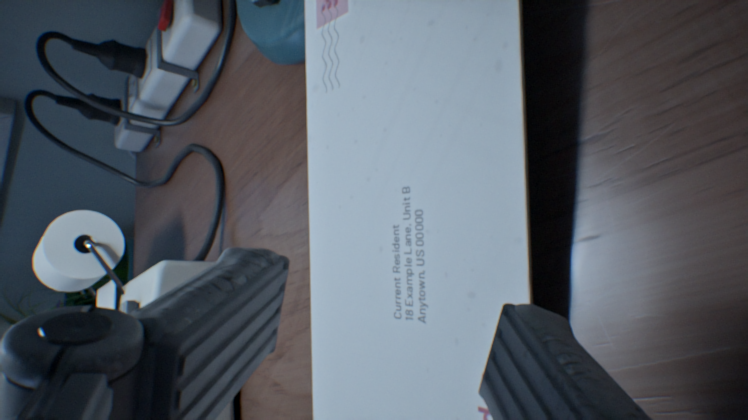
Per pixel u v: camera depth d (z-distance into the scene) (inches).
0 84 20.03
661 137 4.73
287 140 10.71
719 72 4.41
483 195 5.63
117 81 20.96
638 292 4.76
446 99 6.04
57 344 2.13
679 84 4.66
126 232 38.61
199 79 15.80
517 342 3.50
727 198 4.27
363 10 7.21
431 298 6.20
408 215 6.51
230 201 12.86
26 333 2.17
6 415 2.10
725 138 4.32
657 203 4.71
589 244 5.19
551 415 2.91
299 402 9.32
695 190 4.46
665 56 4.78
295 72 10.72
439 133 6.12
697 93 4.53
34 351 2.05
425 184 6.29
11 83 20.07
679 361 4.43
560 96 5.63
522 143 5.27
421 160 6.34
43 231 35.82
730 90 4.33
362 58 7.22
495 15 5.53
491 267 5.55
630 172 4.93
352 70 7.39
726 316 4.19
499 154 5.48
